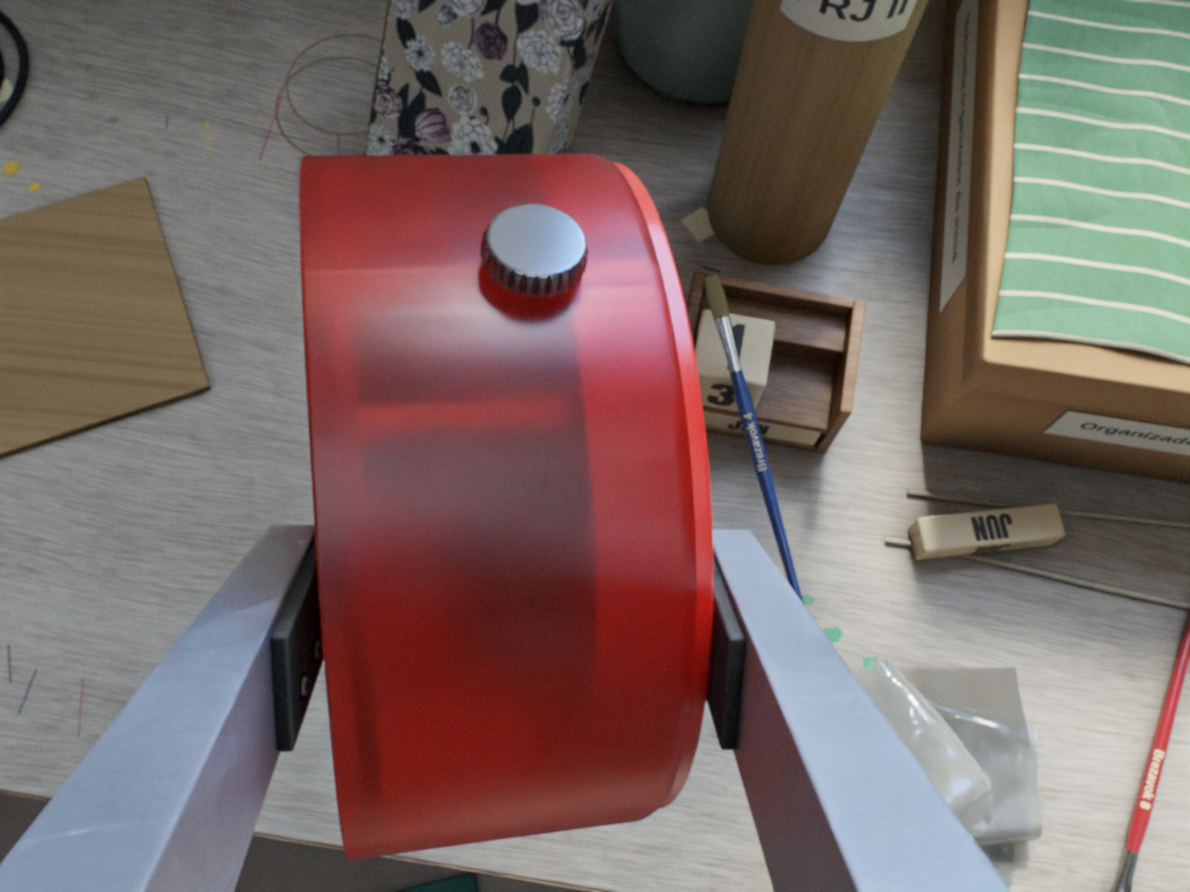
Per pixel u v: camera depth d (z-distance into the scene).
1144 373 0.494
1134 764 0.542
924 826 0.099
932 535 0.560
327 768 0.530
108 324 0.602
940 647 0.559
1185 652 0.555
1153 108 0.539
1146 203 0.519
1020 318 0.498
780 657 0.128
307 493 0.577
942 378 0.573
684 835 0.525
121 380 0.591
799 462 0.591
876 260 0.636
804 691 0.121
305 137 0.653
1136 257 0.510
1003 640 0.562
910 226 0.644
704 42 0.612
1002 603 0.568
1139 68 0.548
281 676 0.133
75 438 0.584
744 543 0.160
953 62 0.658
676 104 0.669
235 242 0.627
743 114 0.541
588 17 0.530
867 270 0.633
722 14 0.600
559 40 0.536
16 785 0.524
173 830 0.095
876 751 0.110
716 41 0.611
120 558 0.563
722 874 0.519
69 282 0.610
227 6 0.683
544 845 0.521
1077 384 0.500
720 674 0.141
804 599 0.565
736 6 0.597
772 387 0.571
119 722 0.110
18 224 0.622
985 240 0.520
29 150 0.644
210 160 0.645
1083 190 0.523
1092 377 0.493
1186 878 0.525
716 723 0.143
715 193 0.616
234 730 0.116
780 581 0.148
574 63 0.543
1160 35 0.555
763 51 0.497
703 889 0.517
